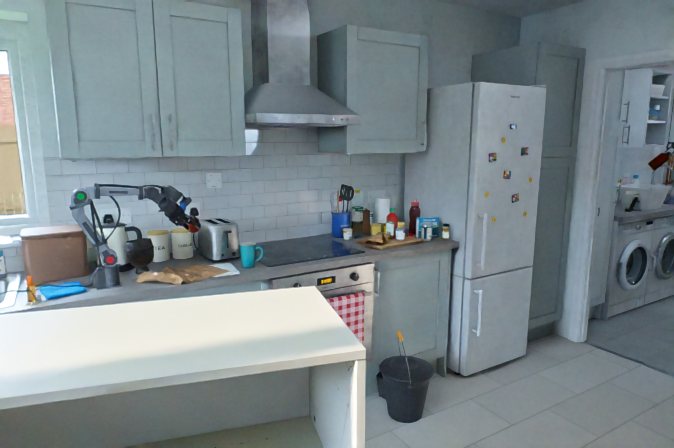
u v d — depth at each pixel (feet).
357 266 8.091
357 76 8.622
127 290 6.327
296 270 7.488
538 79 9.959
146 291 6.339
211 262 7.763
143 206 8.057
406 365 8.312
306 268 7.578
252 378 4.005
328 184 9.885
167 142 7.069
